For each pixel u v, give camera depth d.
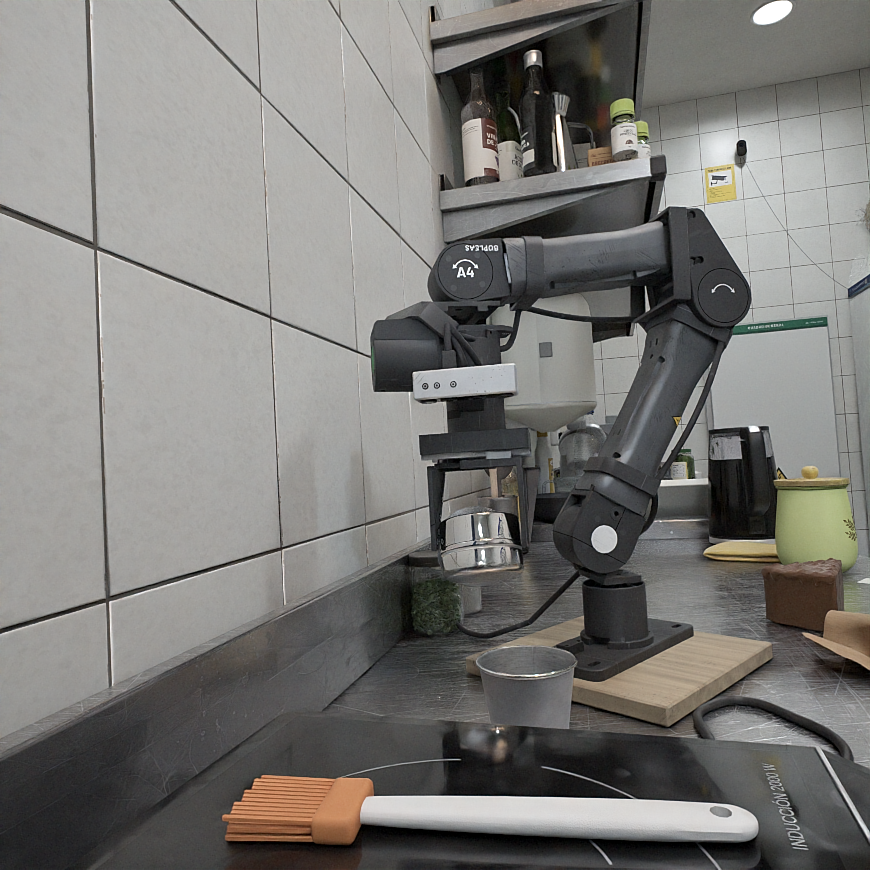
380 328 0.599
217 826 0.278
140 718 0.354
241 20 0.551
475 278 0.622
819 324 3.377
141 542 0.393
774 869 0.230
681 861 0.237
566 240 0.634
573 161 1.268
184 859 0.256
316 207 0.675
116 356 0.383
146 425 0.404
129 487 0.386
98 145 0.380
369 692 0.612
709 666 0.581
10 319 0.316
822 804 0.269
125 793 0.340
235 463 0.497
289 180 0.618
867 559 1.144
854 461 3.372
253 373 0.532
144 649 0.389
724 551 1.209
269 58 0.595
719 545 1.243
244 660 0.455
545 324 1.556
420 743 0.349
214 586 0.461
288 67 0.632
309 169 0.664
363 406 0.768
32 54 0.339
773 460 1.370
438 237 1.192
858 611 0.803
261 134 0.571
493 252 0.626
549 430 1.642
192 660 0.402
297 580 0.581
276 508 0.553
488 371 0.558
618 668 0.575
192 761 0.394
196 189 0.471
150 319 0.414
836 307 3.416
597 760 0.319
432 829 0.261
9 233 0.319
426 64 1.192
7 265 0.316
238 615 0.488
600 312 2.314
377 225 0.862
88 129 0.374
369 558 0.754
